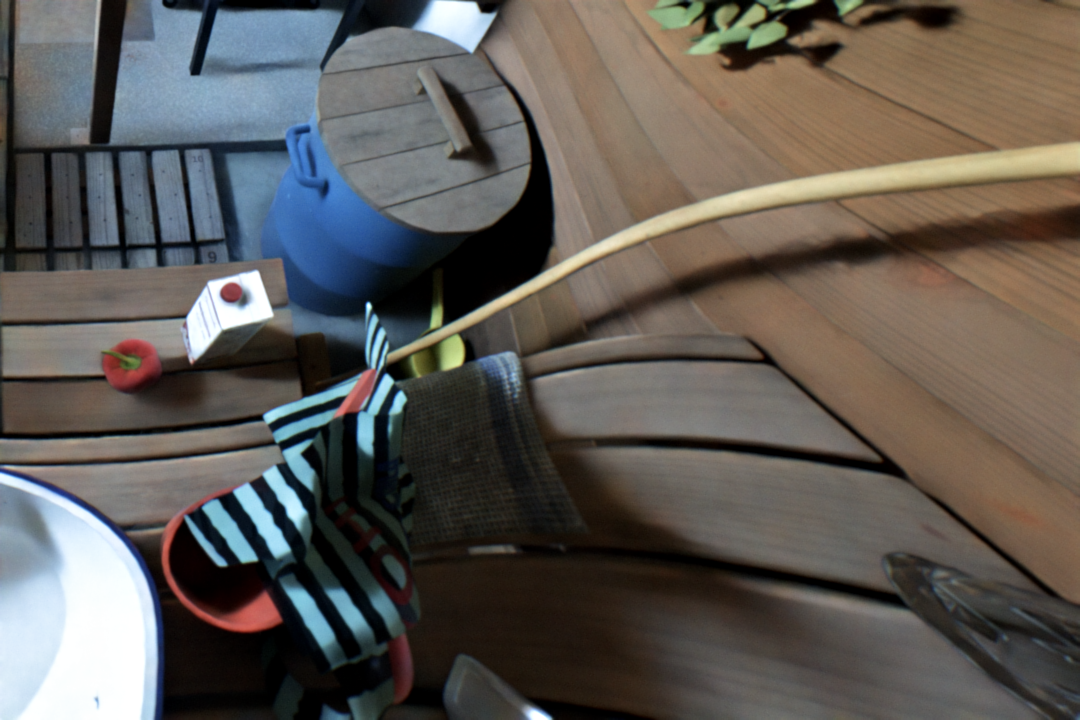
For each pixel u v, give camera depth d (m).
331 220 1.035
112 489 0.544
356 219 0.973
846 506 0.527
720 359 0.629
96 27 1.198
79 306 0.973
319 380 1.152
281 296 0.981
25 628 0.442
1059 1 0.483
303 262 1.182
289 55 1.666
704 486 0.523
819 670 0.465
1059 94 0.482
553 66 0.956
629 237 0.608
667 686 0.446
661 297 0.699
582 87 0.872
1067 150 0.432
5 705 0.411
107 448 0.573
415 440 0.550
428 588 0.464
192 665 0.431
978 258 0.510
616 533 0.495
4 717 0.407
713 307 0.646
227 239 1.411
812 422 0.566
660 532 0.499
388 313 1.286
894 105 0.534
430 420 0.560
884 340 0.549
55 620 0.447
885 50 0.535
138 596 0.392
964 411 0.527
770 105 0.594
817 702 0.455
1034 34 0.488
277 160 1.537
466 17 1.267
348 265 1.072
